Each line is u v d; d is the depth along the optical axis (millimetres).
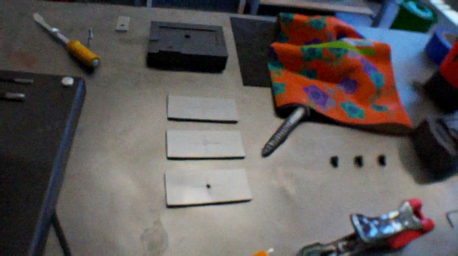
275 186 346
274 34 593
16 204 276
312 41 541
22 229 258
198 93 461
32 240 252
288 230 304
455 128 355
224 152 376
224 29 597
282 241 294
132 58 514
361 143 398
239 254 284
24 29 558
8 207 273
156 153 376
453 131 355
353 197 333
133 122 412
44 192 290
